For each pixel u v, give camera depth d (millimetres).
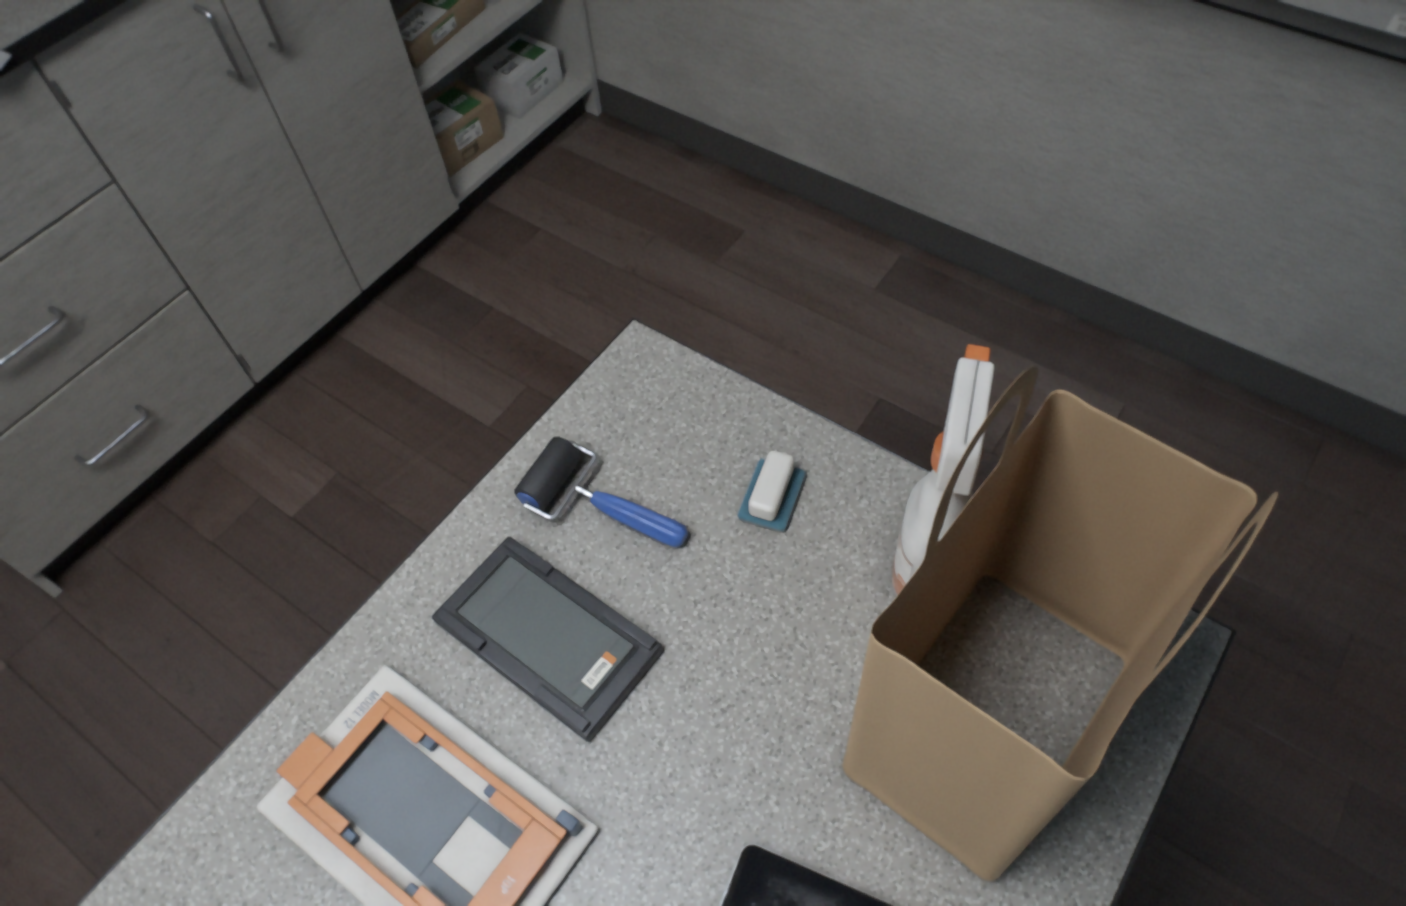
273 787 750
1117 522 674
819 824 724
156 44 1561
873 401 2062
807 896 689
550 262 2336
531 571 835
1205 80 1636
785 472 859
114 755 1725
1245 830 1562
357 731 757
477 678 800
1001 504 696
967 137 1999
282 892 717
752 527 864
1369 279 1711
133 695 1785
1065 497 692
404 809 733
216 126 1711
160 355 1828
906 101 2025
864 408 2054
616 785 747
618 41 2407
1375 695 1669
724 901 689
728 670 793
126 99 1562
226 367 1966
